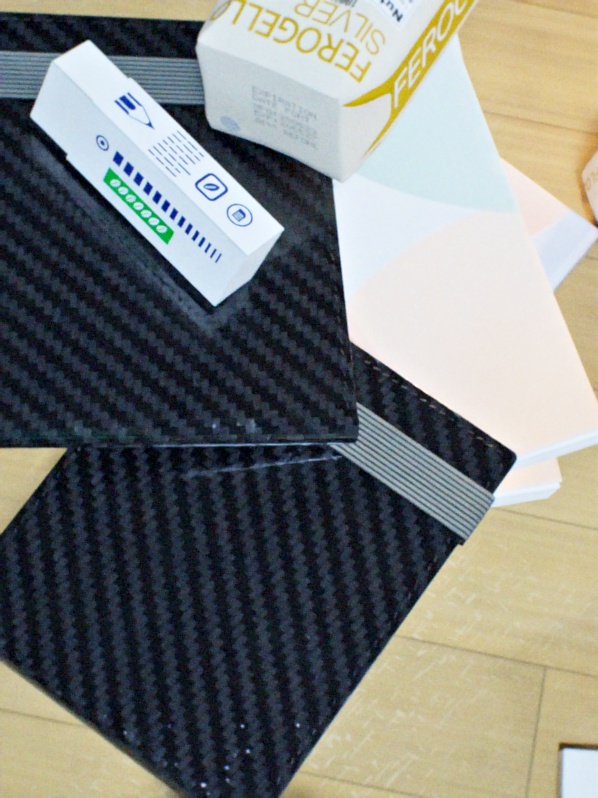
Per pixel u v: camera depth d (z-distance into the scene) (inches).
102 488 15.45
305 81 14.36
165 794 16.55
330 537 15.32
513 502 17.19
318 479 15.46
